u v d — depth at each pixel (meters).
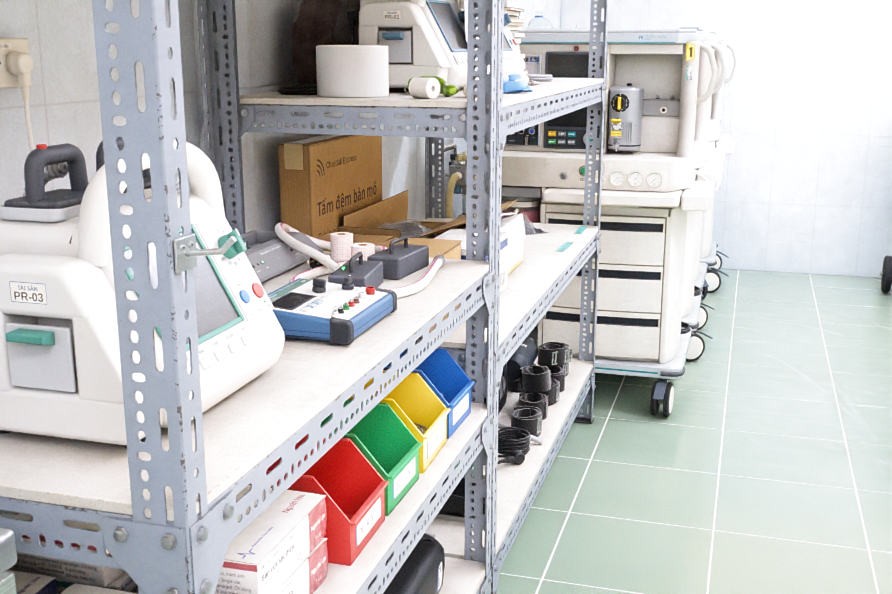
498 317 2.128
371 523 1.545
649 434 3.548
